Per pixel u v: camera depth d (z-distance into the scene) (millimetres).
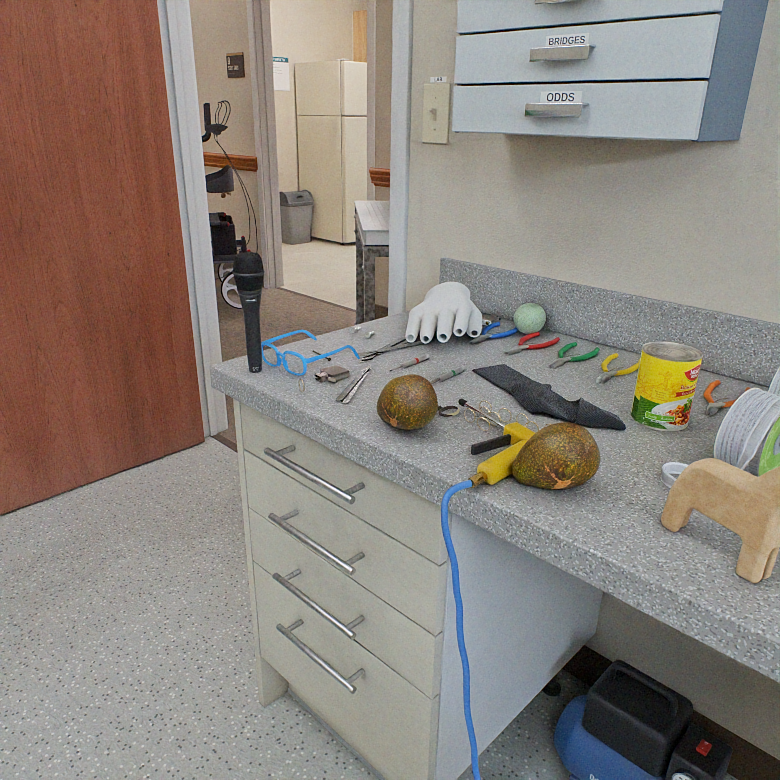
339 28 6372
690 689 1294
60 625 1622
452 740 1045
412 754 1034
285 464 982
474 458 797
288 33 5994
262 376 1034
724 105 896
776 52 914
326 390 986
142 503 2131
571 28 935
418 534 874
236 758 1295
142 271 2146
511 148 1247
